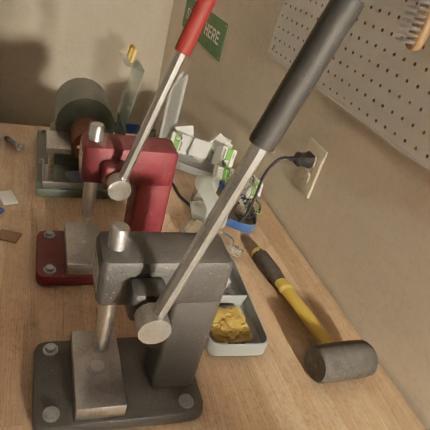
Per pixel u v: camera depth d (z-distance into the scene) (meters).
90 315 0.718
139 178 0.717
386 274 0.759
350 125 0.860
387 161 0.766
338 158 0.890
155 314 0.438
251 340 0.724
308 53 0.321
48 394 0.568
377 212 0.784
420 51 0.683
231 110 1.388
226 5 1.457
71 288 0.760
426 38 0.620
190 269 0.412
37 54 2.039
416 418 0.674
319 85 0.924
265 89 1.186
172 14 2.050
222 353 0.692
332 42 0.315
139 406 0.578
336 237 0.887
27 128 1.231
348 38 0.843
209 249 0.511
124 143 0.700
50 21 1.975
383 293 0.764
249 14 1.294
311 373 0.691
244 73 1.311
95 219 0.939
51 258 0.780
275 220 1.078
